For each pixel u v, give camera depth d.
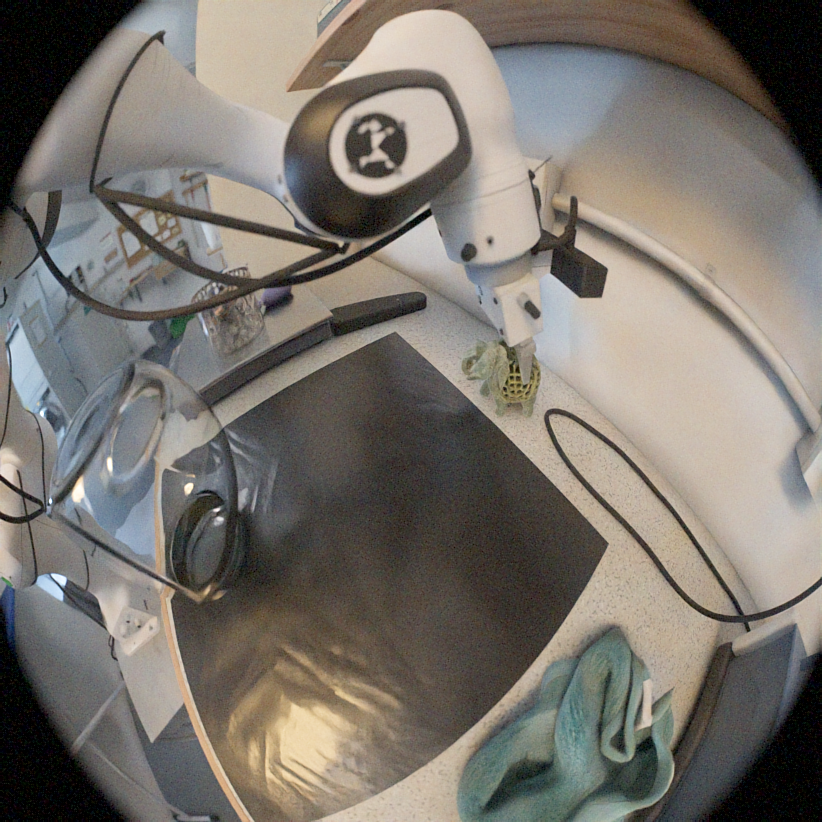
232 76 0.203
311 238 0.149
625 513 0.233
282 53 0.228
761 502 0.107
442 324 0.455
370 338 0.429
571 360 0.346
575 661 0.148
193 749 0.337
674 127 0.077
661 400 0.237
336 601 0.195
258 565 0.207
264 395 0.351
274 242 0.540
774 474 0.088
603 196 0.199
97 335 1.467
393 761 0.112
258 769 0.085
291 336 0.366
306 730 0.122
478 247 0.169
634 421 0.284
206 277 0.128
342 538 0.230
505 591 0.200
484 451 0.291
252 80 0.240
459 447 0.294
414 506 0.252
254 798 0.062
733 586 0.129
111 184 0.791
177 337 2.358
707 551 0.176
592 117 0.149
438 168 0.105
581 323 0.309
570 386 0.365
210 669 0.134
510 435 0.306
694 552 0.182
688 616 0.139
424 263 0.533
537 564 0.212
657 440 0.257
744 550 0.129
